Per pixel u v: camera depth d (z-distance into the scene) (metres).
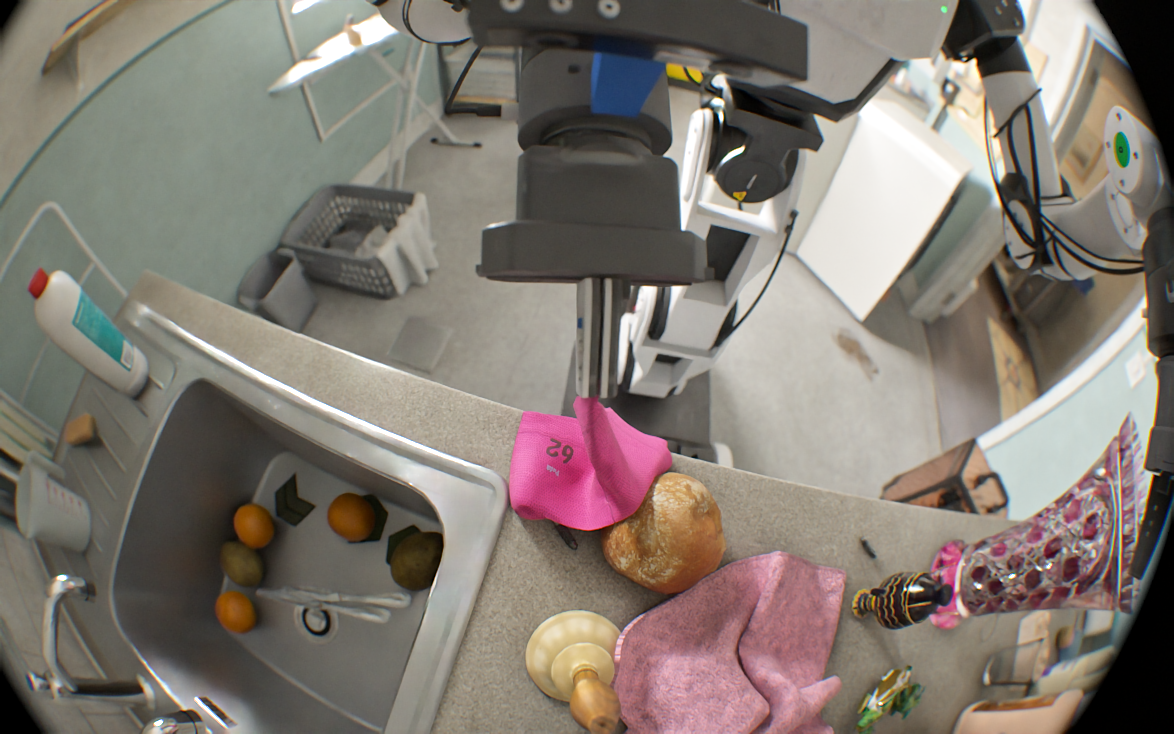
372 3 0.282
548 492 0.313
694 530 0.263
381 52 1.558
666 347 0.822
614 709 0.135
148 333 0.395
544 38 0.107
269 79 1.027
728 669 0.214
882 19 0.187
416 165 2.034
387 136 1.922
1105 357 0.309
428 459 0.341
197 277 1.048
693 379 1.218
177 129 0.743
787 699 0.185
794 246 1.723
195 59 0.671
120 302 0.725
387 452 0.343
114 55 0.360
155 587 0.286
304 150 1.385
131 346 0.336
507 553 0.306
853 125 1.139
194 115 0.785
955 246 1.265
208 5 0.584
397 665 0.414
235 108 0.943
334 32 1.207
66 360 0.524
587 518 0.304
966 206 1.160
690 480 0.296
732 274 0.650
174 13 0.480
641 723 0.220
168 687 0.169
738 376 1.421
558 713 0.235
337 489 0.540
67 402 0.532
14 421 0.246
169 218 0.849
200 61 0.694
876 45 0.218
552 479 0.322
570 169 0.183
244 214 1.192
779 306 1.605
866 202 1.265
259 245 1.325
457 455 0.348
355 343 1.437
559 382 1.388
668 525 0.264
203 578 0.386
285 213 1.416
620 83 0.145
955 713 0.150
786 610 0.261
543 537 0.314
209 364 0.377
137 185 0.673
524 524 0.319
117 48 0.355
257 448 0.511
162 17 0.447
